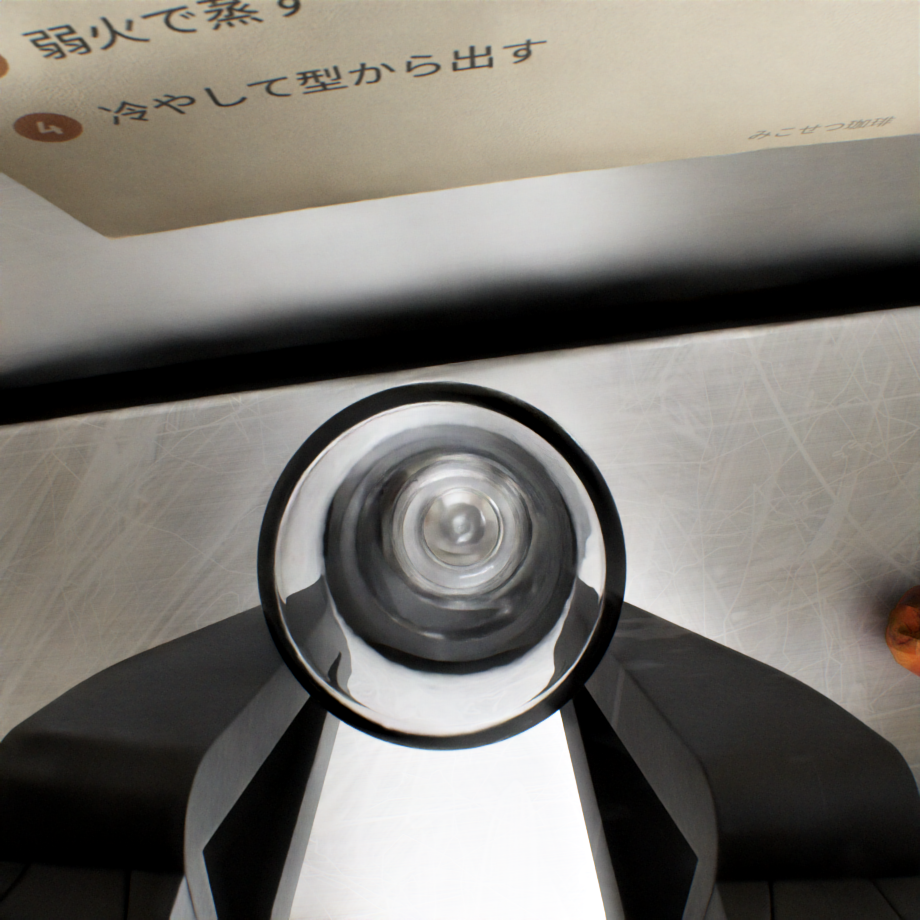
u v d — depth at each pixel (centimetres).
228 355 23.4
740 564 21.2
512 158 11.2
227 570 21.7
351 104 9.0
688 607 21.3
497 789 21.5
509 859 21.5
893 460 21.1
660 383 21.3
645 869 10.0
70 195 10.4
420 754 21.5
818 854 6.7
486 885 21.5
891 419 21.1
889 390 21.1
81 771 6.9
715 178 13.2
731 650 9.9
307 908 21.6
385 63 8.2
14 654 21.9
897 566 21.1
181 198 11.1
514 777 21.4
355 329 22.1
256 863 10.0
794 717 7.9
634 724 9.0
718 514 21.3
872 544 21.1
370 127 9.7
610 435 21.4
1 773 6.8
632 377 21.3
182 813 6.7
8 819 6.7
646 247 17.2
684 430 21.3
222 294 16.7
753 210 15.3
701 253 18.3
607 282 20.1
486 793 21.5
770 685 8.7
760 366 21.2
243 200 11.5
